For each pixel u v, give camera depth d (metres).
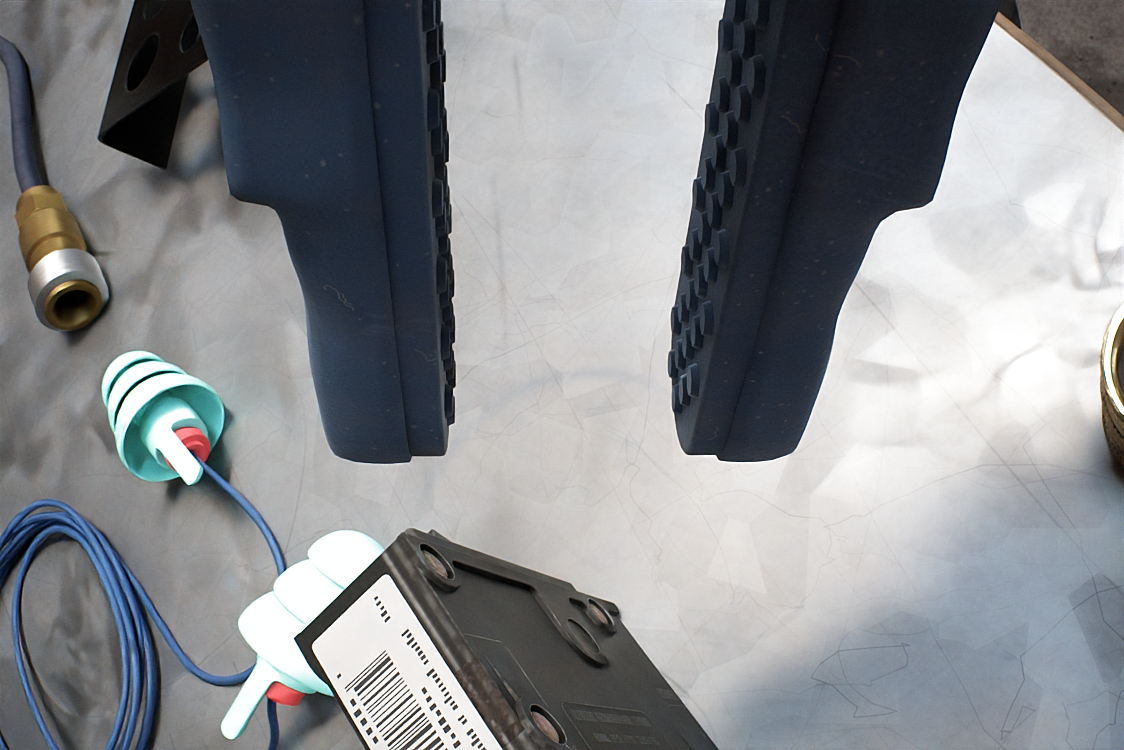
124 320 0.332
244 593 0.277
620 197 0.260
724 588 0.220
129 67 0.322
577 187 0.266
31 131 0.383
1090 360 0.198
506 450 0.253
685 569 0.225
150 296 0.329
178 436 0.275
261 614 0.235
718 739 0.211
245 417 0.295
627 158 0.262
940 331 0.215
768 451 0.104
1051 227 0.209
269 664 0.237
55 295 0.322
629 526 0.234
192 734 0.272
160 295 0.327
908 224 0.224
